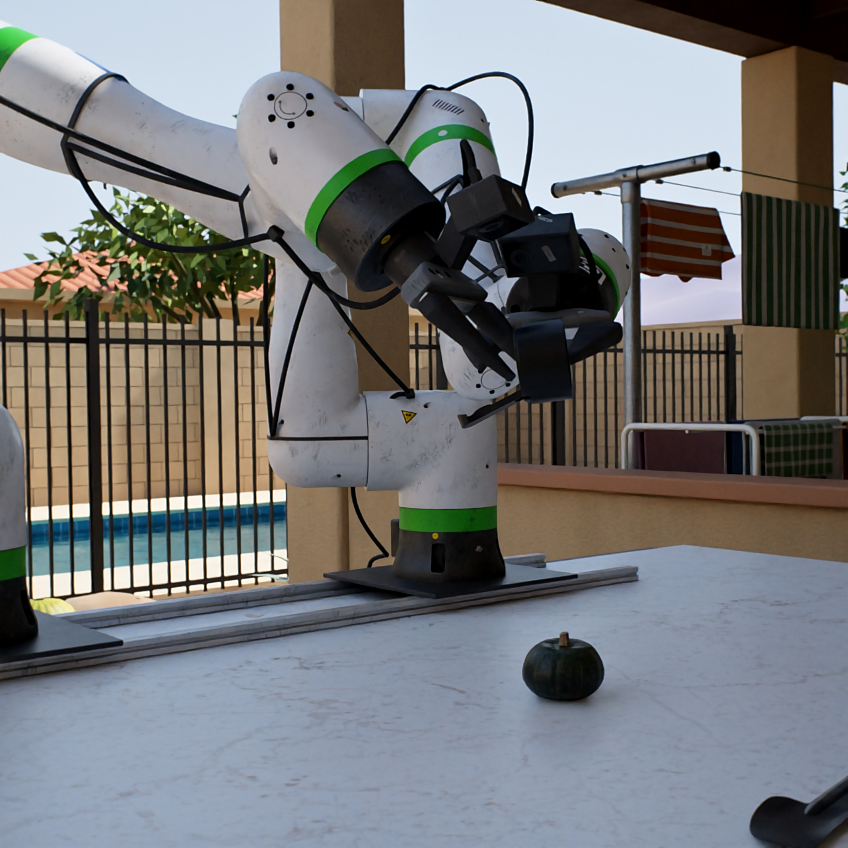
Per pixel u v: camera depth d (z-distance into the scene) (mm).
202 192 1115
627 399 3184
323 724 1010
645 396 8652
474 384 1308
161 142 1160
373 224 971
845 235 4193
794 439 2793
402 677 1174
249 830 765
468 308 1018
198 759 917
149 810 805
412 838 747
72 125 1163
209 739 970
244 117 1018
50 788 853
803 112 4973
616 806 800
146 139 1162
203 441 6400
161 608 1499
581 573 1701
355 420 1598
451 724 1004
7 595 1232
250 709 1061
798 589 1658
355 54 3532
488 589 1551
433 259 985
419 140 1555
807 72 4988
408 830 761
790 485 2344
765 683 1129
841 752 911
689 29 4718
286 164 1001
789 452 2780
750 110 5117
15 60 1175
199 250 1120
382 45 3595
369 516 3443
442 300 935
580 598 1611
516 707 1055
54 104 1166
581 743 944
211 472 13279
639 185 3169
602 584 1710
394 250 991
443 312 927
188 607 1526
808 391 5014
